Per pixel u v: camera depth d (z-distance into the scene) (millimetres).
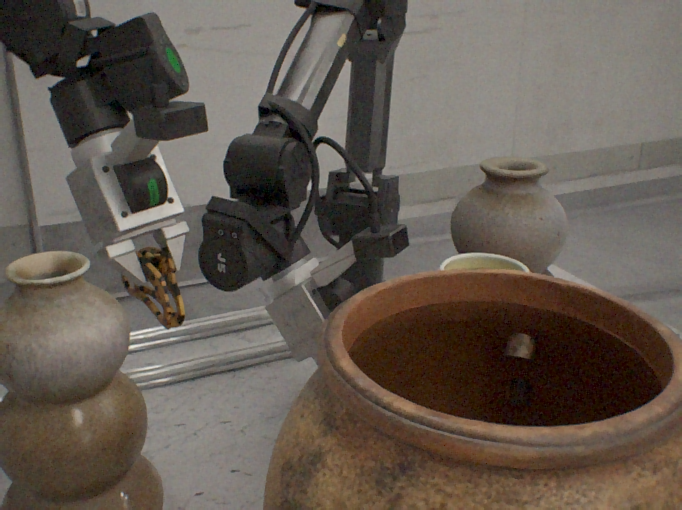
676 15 3725
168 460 773
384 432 378
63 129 670
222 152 2893
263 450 789
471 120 3412
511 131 3529
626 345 475
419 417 364
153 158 682
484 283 527
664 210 3939
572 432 351
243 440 805
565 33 3474
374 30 947
